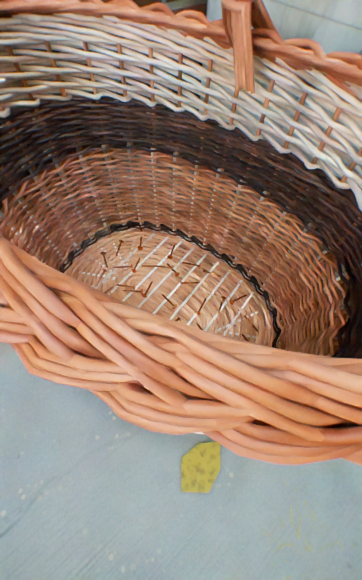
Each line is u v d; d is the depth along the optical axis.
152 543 0.259
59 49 0.252
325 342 0.221
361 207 0.204
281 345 0.321
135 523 0.266
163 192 0.389
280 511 0.274
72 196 0.358
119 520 0.267
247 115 0.245
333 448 0.069
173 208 0.400
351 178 0.206
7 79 0.248
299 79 0.199
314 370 0.065
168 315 0.372
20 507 0.271
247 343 0.072
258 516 0.271
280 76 0.206
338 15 0.313
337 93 0.188
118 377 0.073
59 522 0.265
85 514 0.269
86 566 0.251
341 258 0.241
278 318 0.349
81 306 0.076
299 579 0.250
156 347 0.068
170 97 0.275
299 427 0.066
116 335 0.070
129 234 0.452
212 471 0.288
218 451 0.298
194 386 0.071
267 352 0.070
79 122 0.303
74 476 0.284
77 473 0.286
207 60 0.236
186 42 0.229
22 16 0.227
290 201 0.272
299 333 0.284
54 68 0.258
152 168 0.358
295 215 0.289
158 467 0.290
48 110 0.282
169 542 0.260
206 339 0.071
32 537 0.260
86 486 0.280
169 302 0.376
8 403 0.320
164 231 0.460
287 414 0.066
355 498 0.282
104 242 0.440
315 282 0.278
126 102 0.291
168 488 0.281
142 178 0.376
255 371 0.064
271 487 0.284
